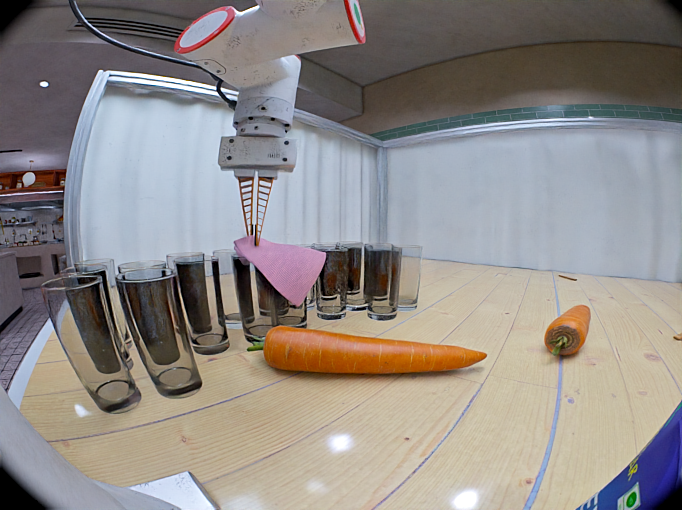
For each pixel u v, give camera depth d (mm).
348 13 122
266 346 234
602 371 171
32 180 1666
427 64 1686
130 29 584
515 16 781
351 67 1823
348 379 236
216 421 148
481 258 1014
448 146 1062
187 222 642
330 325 391
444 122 1741
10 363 520
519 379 204
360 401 197
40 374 110
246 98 244
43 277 2230
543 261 826
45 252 2266
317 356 227
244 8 863
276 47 162
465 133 933
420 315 433
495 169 931
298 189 945
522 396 173
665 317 237
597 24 490
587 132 620
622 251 607
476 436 133
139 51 132
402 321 407
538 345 272
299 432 150
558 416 129
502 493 67
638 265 559
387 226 1323
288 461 115
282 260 306
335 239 1116
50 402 83
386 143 1219
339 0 111
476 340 316
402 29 1202
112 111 405
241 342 311
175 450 101
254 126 253
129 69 901
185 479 70
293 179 935
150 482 56
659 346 165
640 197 530
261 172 285
